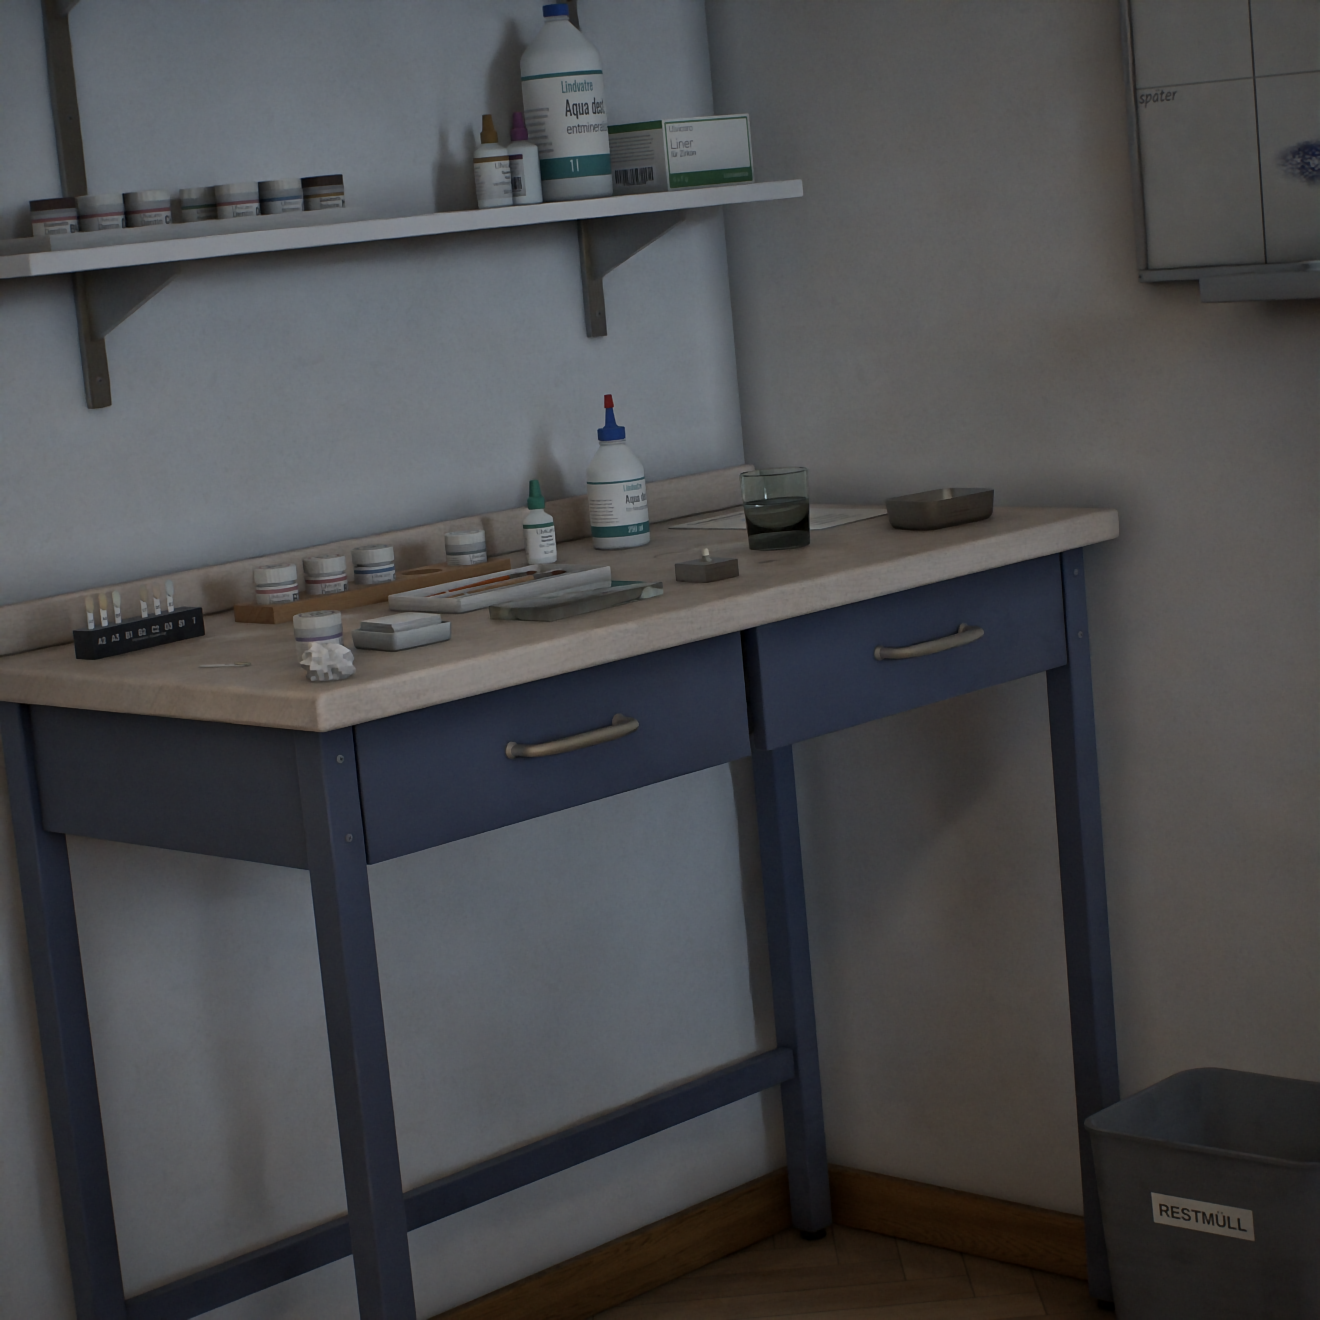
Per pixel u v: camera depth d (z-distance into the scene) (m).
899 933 3.471
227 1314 3.034
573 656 2.585
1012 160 3.169
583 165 3.133
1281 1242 2.773
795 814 3.486
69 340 2.849
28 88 2.804
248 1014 3.037
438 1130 3.224
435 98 3.155
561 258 3.292
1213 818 3.136
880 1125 3.545
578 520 3.279
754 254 3.445
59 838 2.775
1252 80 2.933
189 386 2.950
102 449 2.882
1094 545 3.182
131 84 2.885
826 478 3.428
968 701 3.340
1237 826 3.117
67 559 2.859
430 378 3.168
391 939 3.166
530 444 3.273
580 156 3.131
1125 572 3.160
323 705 2.395
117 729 2.649
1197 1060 3.205
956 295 3.252
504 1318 3.280
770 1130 3.597
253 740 2.513
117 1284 2.843
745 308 3.469
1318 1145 2.966
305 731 2.446
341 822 2.454
